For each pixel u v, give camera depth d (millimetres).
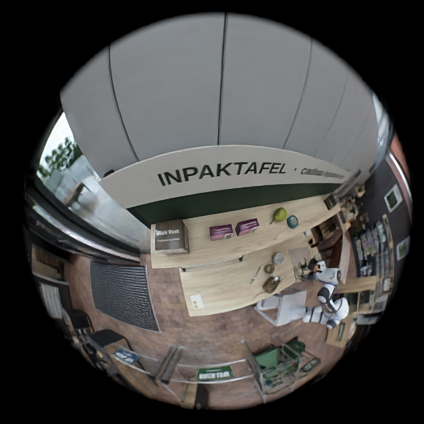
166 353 531
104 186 209
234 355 740
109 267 1453
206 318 1265
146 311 1171
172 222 385
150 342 736
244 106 180
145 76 58
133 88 71
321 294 274
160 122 180
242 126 235
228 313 1326
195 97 147
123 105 94
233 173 321
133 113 127
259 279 900
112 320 729
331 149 281
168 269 1679
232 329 1138
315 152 317
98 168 191
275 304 1134
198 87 125
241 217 537
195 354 744
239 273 937
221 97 158
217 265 974
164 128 198
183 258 433
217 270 950
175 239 356
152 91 101
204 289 853
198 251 452
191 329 1113
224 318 1272
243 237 488
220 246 467
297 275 629
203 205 455
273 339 880
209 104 170
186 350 790
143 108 129
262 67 69
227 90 139
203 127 225
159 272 1630
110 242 1012
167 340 878
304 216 552
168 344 814
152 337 839
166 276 1610
